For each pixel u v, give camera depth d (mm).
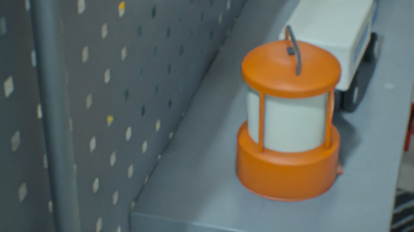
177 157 891
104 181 746
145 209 823
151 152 864
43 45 551
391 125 937
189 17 928
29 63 576
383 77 1019
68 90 645
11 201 579
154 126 862
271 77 784
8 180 570
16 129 571
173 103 915
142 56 797
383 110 961
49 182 608
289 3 1177
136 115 803
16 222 591
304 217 813
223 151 899
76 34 645
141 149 832
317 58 796
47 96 569
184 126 937
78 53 653
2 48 538
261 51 810
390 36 1100
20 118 575
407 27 1119
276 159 814
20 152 582
